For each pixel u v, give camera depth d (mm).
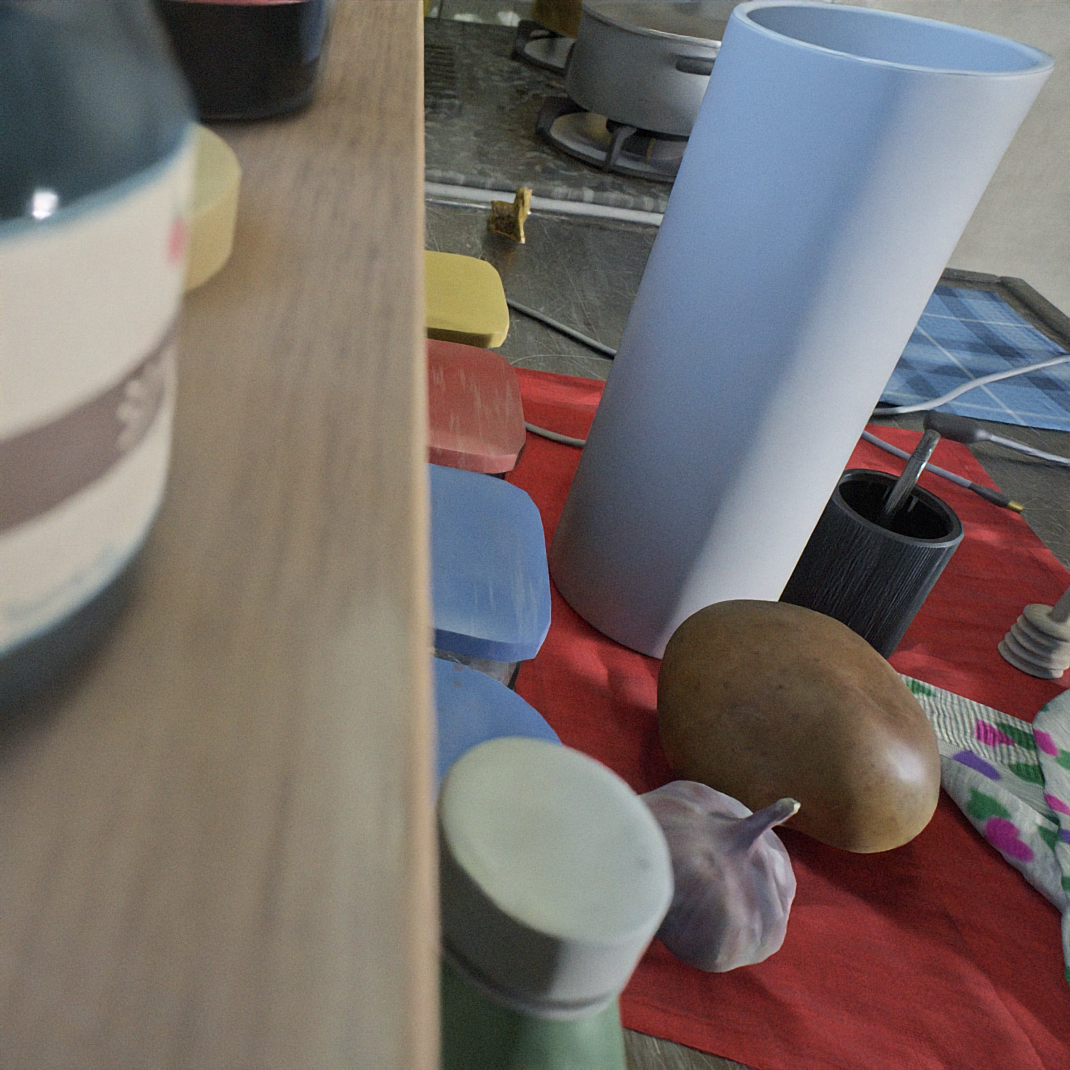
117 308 82
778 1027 328
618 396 435
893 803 342
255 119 249
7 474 80
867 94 328
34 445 81
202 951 80
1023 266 1497
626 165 969
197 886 85
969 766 415
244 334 161
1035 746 427
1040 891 374
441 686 319
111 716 98
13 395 77
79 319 78
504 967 148
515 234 827
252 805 91
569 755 167
